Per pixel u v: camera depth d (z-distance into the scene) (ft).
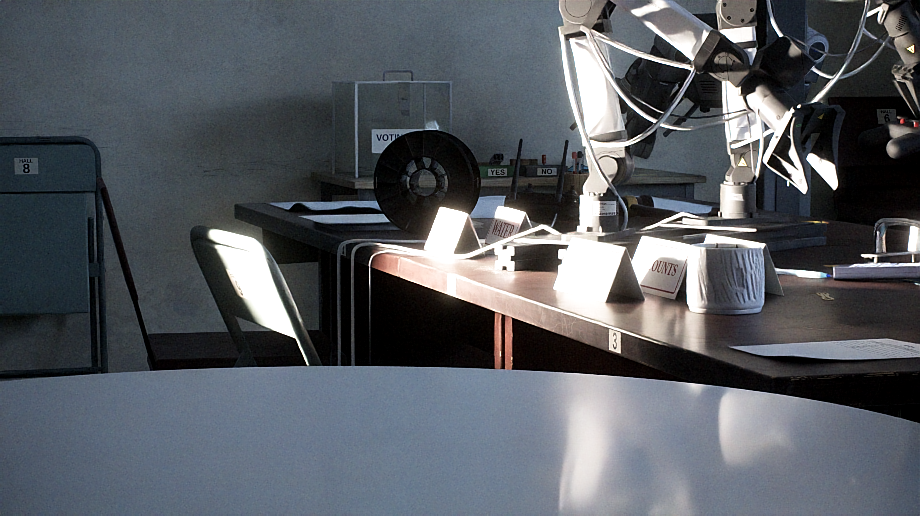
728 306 9.249
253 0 22.182
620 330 8.801
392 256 12.243
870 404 7.531
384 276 16.833
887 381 7.540
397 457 6.077
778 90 11.156
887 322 8.996
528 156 23.164
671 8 11.265
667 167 23.630
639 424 6.634
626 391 7.307
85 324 21.959
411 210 13.650
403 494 5.552
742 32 12.401
